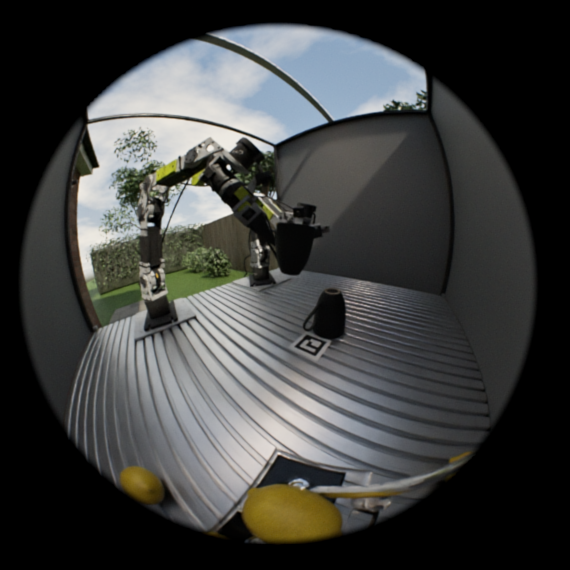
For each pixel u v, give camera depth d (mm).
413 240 503
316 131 603
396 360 233
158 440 93
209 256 3563
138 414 119
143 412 134
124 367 205
